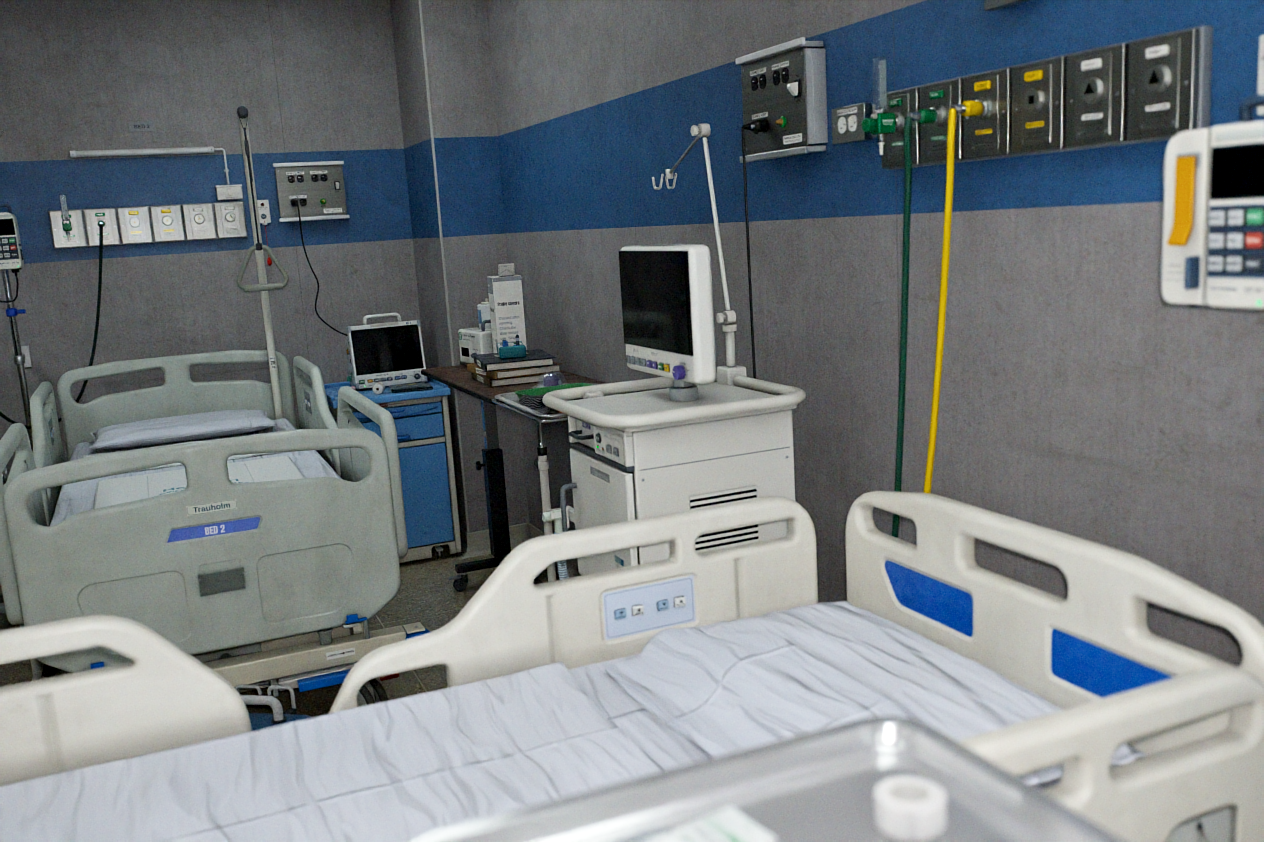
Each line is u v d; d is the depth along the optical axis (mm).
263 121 4908
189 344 4921
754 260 2943
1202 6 1651
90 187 4678
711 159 3087
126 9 4635
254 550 2882
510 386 3875
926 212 2283
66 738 1663
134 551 2767
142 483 3582
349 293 5162
